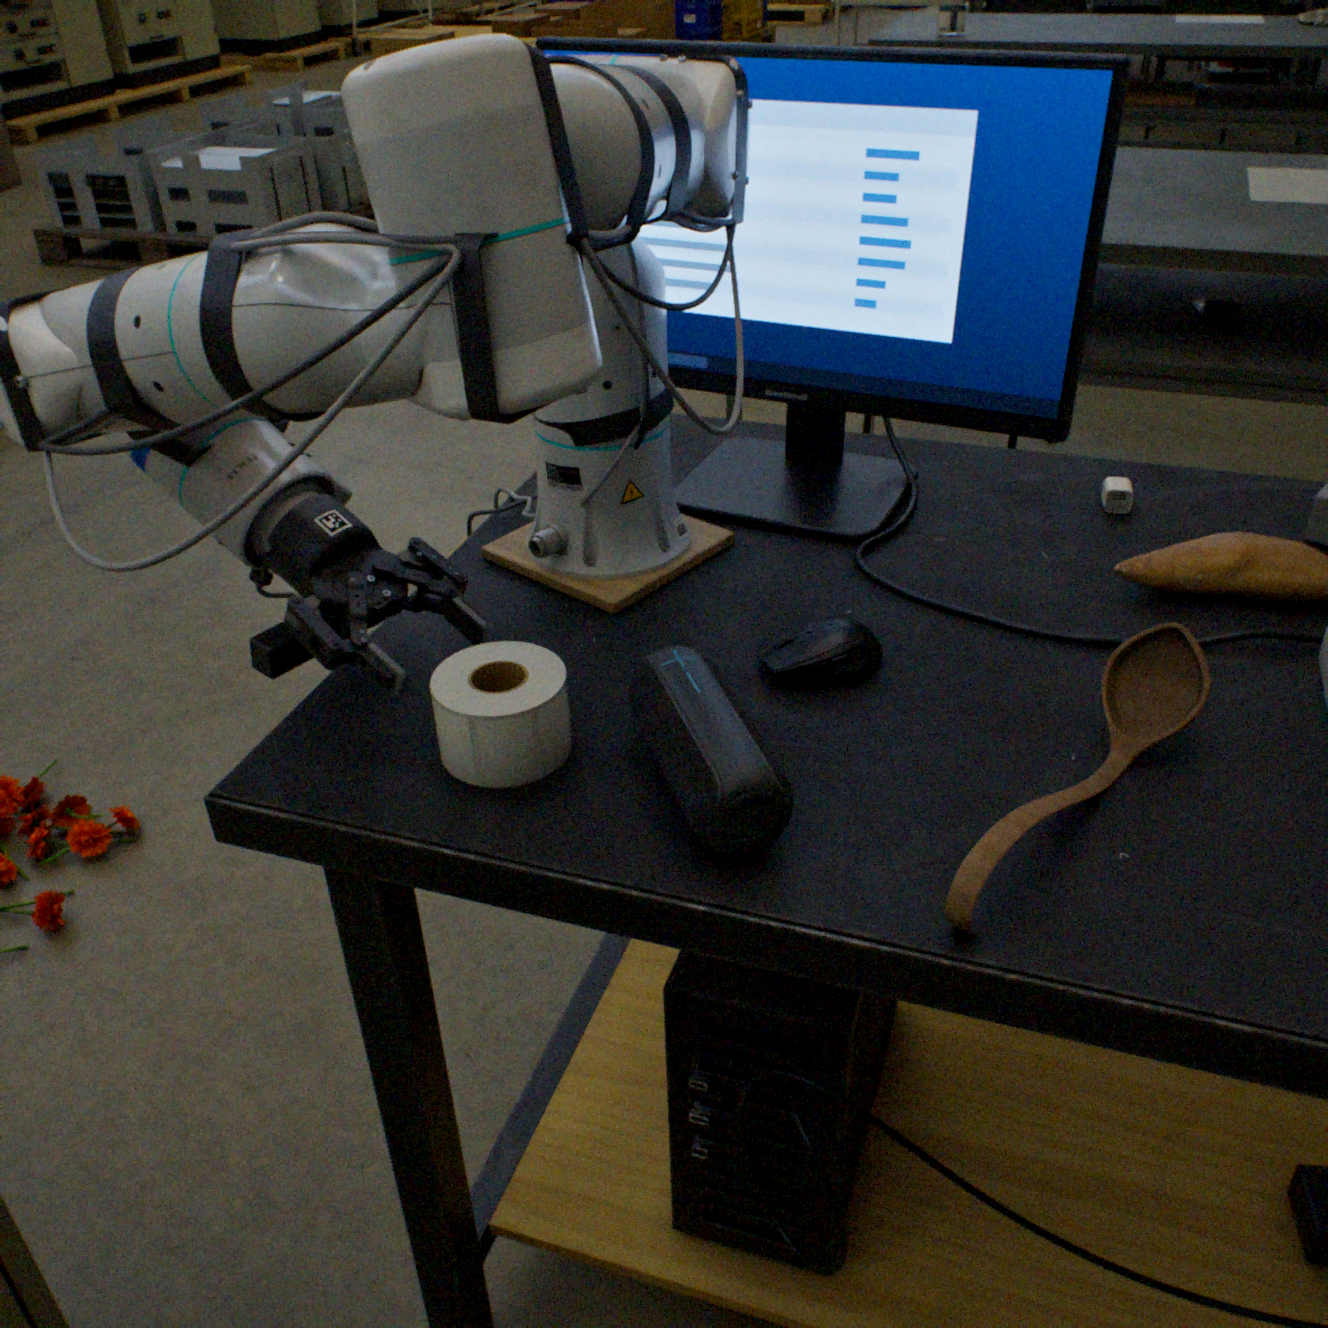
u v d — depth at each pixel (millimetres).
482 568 1205
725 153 945
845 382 1209
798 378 1227
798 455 1364
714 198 976
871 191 1119
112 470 3530
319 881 2091
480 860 861
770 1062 1226
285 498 976
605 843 868
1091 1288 1267
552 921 1999
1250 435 3528
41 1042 1821
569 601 1148
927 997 791
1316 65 6286
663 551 1182
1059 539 1224
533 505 1318
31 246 5632
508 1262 1518
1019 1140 1413
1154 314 2410
